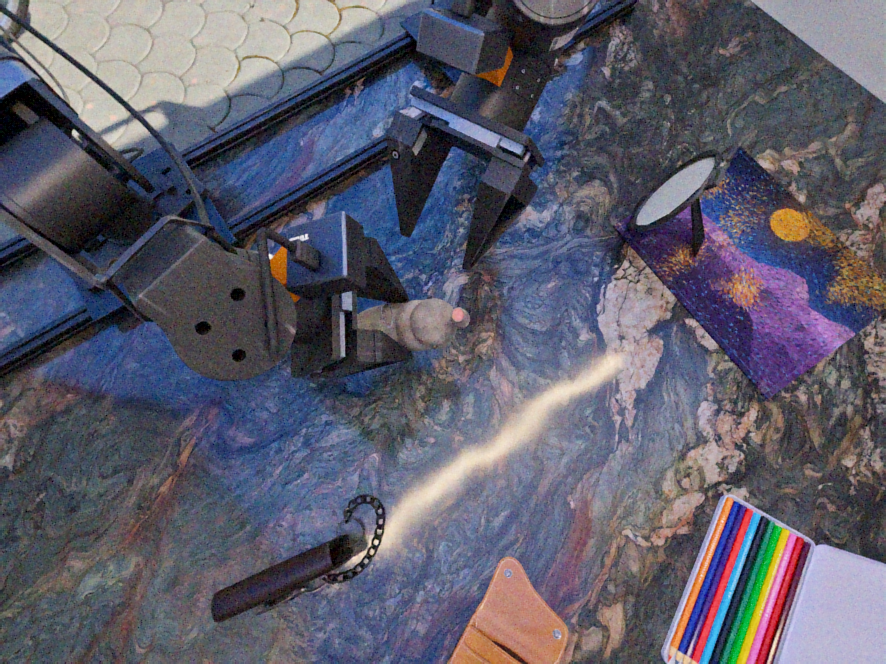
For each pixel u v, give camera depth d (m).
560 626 0.490
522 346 0.589
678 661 0.474
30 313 0.611
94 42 1.715
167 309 0.221
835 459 0.542
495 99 0.343
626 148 0.683
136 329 0.602
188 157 0.662
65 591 0.508
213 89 1.641
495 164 0.343
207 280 0.228
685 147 0.682
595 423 0.558
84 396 0.575
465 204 0.656
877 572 0.459
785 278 0.611
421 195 0.416
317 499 0.534
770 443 0.548
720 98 0.709
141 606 0.503
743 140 0.684
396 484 0.538
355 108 0.712
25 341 0.578
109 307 0.584
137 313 0.263
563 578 0.506
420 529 0.523
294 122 0.705
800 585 0.497
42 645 0.493
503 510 0.528
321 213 0.654
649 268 0.621
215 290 0.231
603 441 0.551
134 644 0.492
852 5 0.670
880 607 0.443
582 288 0.613
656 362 0.581
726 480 0.536
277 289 0.249
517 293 0.612
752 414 0.559
